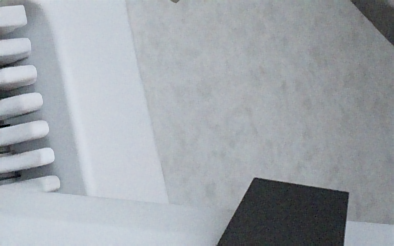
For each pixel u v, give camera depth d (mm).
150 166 233
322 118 355
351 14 377
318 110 354
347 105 365
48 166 231
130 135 231
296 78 350
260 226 51
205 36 326
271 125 338
